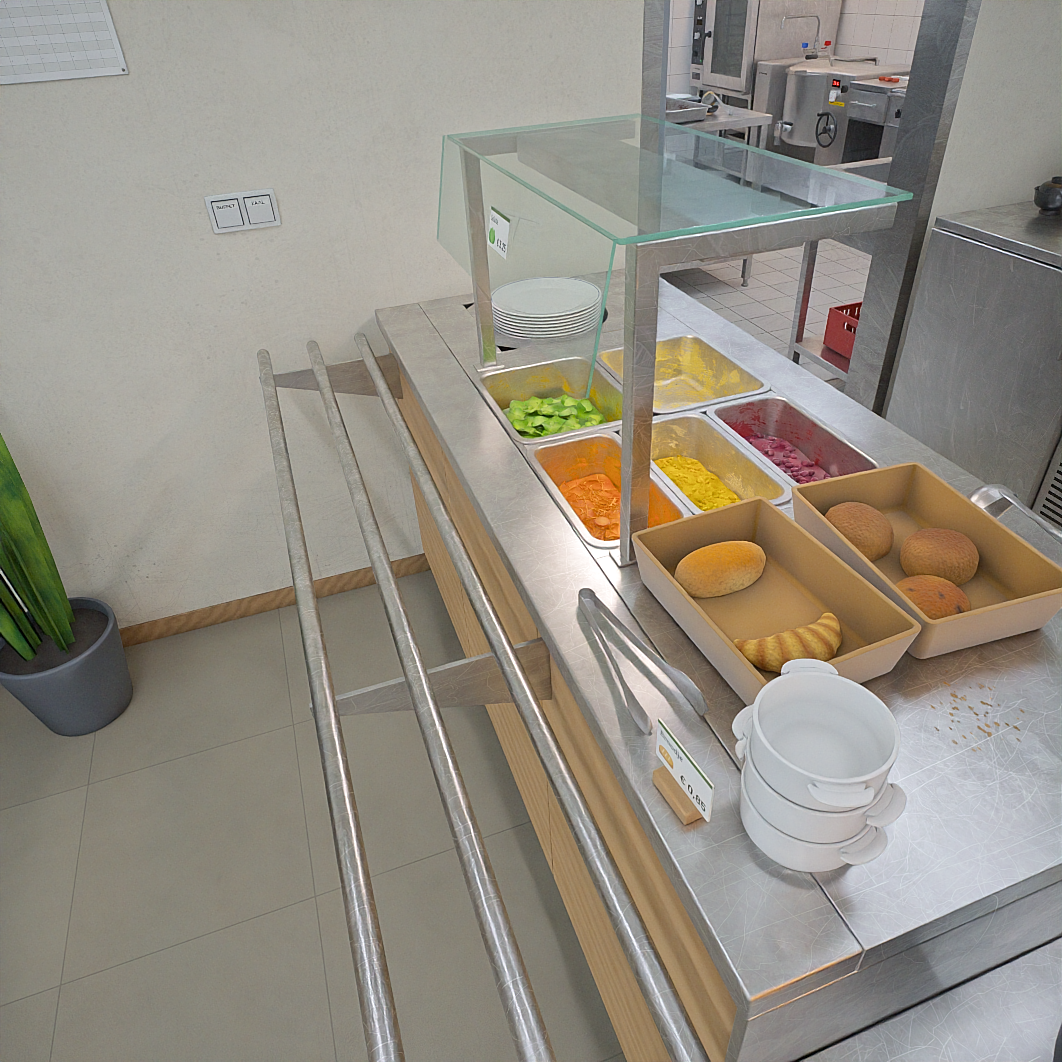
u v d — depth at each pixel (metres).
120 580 2.188
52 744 2.020
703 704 0.855
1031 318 2.165
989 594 0.989
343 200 1.845
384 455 2.256
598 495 1.343
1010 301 2.215
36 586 1.835
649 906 0.913
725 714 0.862
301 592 1.139
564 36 1.813
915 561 1.000
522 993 0.680
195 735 2.022
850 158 5.171
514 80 1.828
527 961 1.523
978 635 0.905
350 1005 1.474
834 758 0.686
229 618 2.372
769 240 0.877
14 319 1.748
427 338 1.787
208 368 1.951
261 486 2.177
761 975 0.640
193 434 2.030
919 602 0.925
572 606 1.018
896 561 1.051
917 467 1.120
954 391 2.481
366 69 1.715
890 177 2.489
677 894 0.735
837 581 0.956
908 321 2.660
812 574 0.995
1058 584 0.920
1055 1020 0.780
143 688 2.167
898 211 2.491
